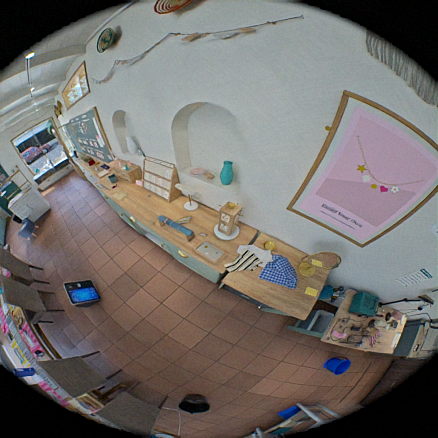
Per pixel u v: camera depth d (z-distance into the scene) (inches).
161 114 27.05
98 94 28.55
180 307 55.19
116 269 65.30
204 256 35.56
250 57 9.20
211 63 12.15
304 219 29.12
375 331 16.63
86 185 114.18
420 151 5.36
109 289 57.49
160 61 13.50
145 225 43.50
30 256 60.32
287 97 13.08
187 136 35.70
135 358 33.87
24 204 63.61
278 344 41.20
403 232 13.87
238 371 32.08
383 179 12.50
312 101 11.66
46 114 65.61
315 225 28.28
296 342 40.57
